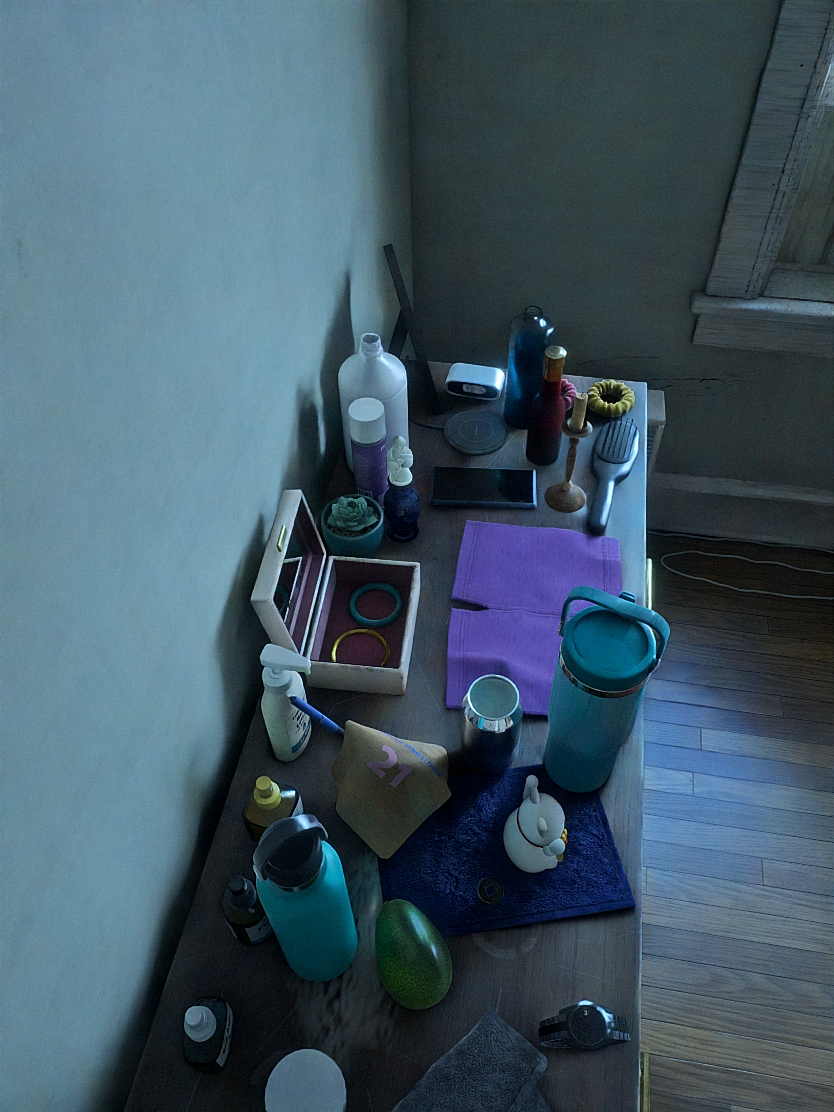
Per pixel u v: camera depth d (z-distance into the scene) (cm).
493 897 91.5
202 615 91.1
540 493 129.5
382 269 161.5
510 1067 81.3
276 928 76.4
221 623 97.2
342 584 118.0
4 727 57.3
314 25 103.8
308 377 120.4
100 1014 77.7
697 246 179.2
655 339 197.2
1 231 50.7
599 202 175.7
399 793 96.5
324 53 109.1
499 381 141.4
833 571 229.7
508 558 121.0
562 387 142.2
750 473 221.8
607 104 161.5
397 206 168.3
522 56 157.8
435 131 170.6
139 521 73.6
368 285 151.3
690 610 222.1
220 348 86.9
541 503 128.2
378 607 115.5
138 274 68.0
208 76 76.2
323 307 123.7
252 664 110.8
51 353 57.5
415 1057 82.7
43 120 53.4
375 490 124.5
